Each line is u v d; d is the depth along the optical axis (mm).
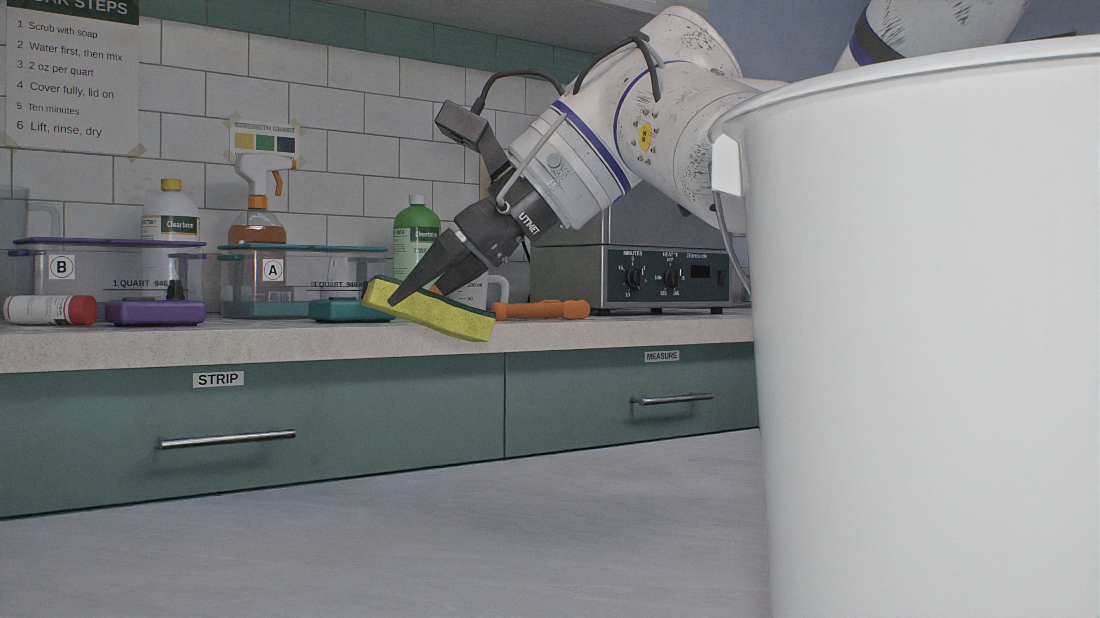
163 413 1093
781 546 350
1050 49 241
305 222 1825
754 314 368
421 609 622
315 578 685
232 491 1154
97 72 1593
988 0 661
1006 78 258
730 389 1662
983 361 269
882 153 285
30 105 1533
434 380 1307
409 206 1821
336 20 1851
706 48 814
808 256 316
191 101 1690
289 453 1185
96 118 1594
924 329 280
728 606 632
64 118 1565
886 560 296
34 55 1534
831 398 311
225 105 1727
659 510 903
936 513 282
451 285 911
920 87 274
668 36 821
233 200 1740
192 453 1114
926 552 285
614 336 1451
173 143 1674
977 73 262
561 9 1881
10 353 964
